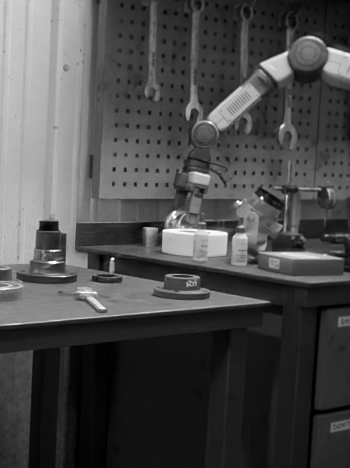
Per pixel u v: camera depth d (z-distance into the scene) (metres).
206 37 2.822
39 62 2.568
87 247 2.604
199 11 2.737
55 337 1.746
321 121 3.154
